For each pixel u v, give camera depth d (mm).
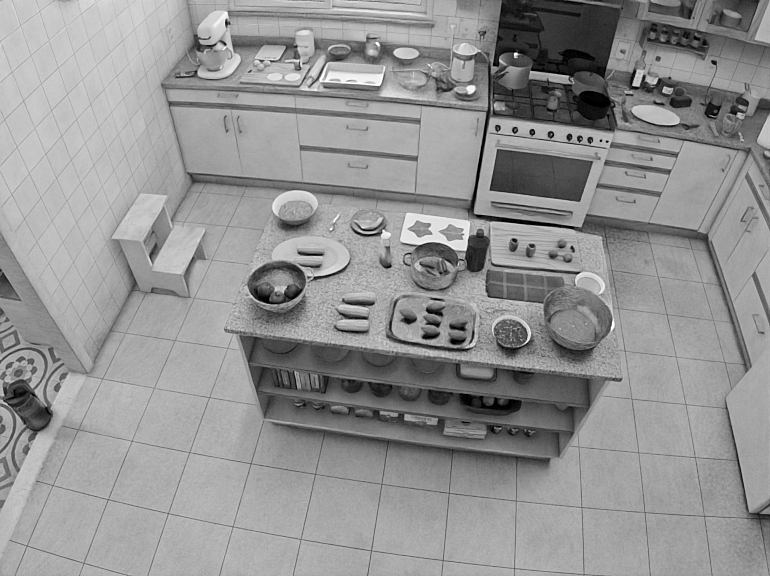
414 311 2278
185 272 3617
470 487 2714
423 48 3696
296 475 2742
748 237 3205
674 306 3493
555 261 2450
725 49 3317
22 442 2787
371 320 2249
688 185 3521
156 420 2915
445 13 3507
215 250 3752
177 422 2913
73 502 2591
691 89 3565
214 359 3182
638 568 2431
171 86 3508
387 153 3725
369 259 2468
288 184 4136
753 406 2679
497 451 2705
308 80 3425
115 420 2905
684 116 3372
